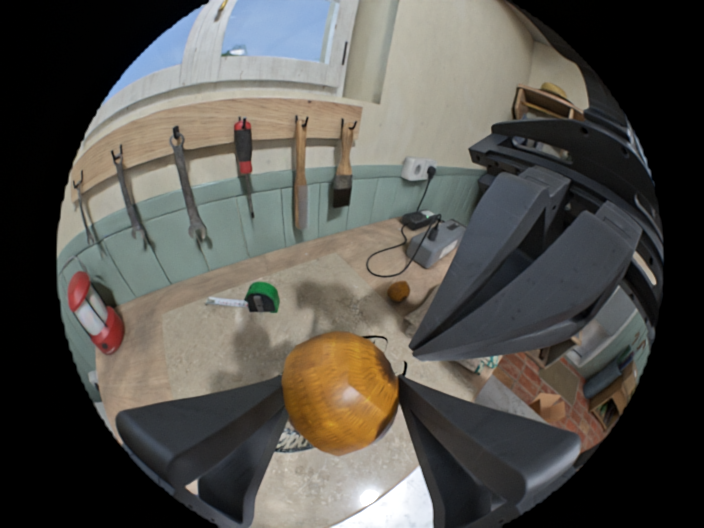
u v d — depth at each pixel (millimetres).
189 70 244
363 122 494
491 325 51
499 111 881
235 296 409
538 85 845
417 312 410
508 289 51
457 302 65
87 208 161
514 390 1081
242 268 482
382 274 546
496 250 58
